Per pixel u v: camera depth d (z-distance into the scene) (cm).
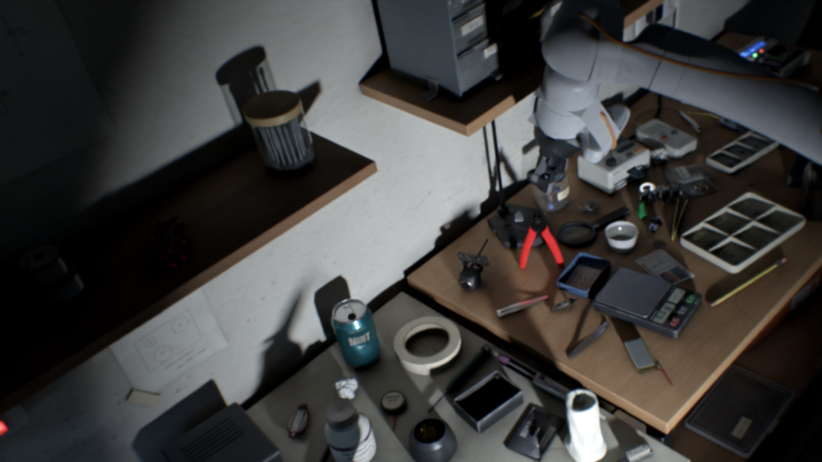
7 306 96.5
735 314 133.6
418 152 142.9
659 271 143.3
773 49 189.4
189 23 103.2
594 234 151.7
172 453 118.6
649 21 175.3
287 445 128.3
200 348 125.5
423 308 147.3
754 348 204.2
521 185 169.9
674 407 121.5
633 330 133.9
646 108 182.9
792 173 155.3
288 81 117.2
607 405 183.6
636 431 121.5
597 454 118.1
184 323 121.3
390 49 122.8
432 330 141.7
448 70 115.9
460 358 137.0
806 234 145.5
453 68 114.8
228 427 120.7
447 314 158.0
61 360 88.5
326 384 136.7
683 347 129.8
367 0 121.6
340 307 134.4
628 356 129.9
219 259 98.0
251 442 118.1
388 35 121.1
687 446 185.6
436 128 143.8
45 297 95.1
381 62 128.4
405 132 138.5
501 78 121.6
